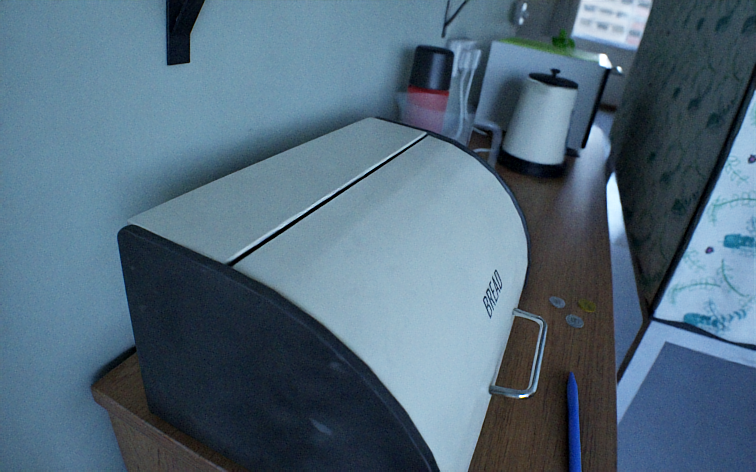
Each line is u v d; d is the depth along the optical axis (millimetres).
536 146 1022
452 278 364
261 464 309
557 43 1408
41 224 295
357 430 255
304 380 256
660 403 1258
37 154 279
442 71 752
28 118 266
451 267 371
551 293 613
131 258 276
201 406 309
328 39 589
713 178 693
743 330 735
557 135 1017
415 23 858
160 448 364
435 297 332
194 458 325
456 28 1123
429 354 294
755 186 665
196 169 434
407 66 886
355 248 317
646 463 1060
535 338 522
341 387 246
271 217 316
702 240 712
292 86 545
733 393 1331
